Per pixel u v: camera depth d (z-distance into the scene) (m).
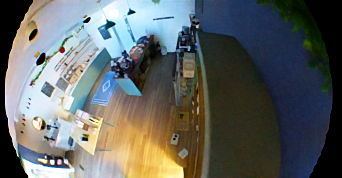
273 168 0.081
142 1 1.966
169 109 2.435
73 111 2.324
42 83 1.152
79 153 1.835
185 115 1.409
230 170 0.125
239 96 0.214
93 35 3.016
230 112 0.196
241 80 0.240
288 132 0.094
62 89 2.091
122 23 3.289
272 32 0.137
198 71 0.651
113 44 3.612
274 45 0.148
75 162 1.619
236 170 0.121
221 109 0.205
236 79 0.245
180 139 1.231
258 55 0.247
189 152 0.785
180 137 1.247
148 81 3.054
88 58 3.281
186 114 1.415
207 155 0.159
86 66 2.943
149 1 1.978
